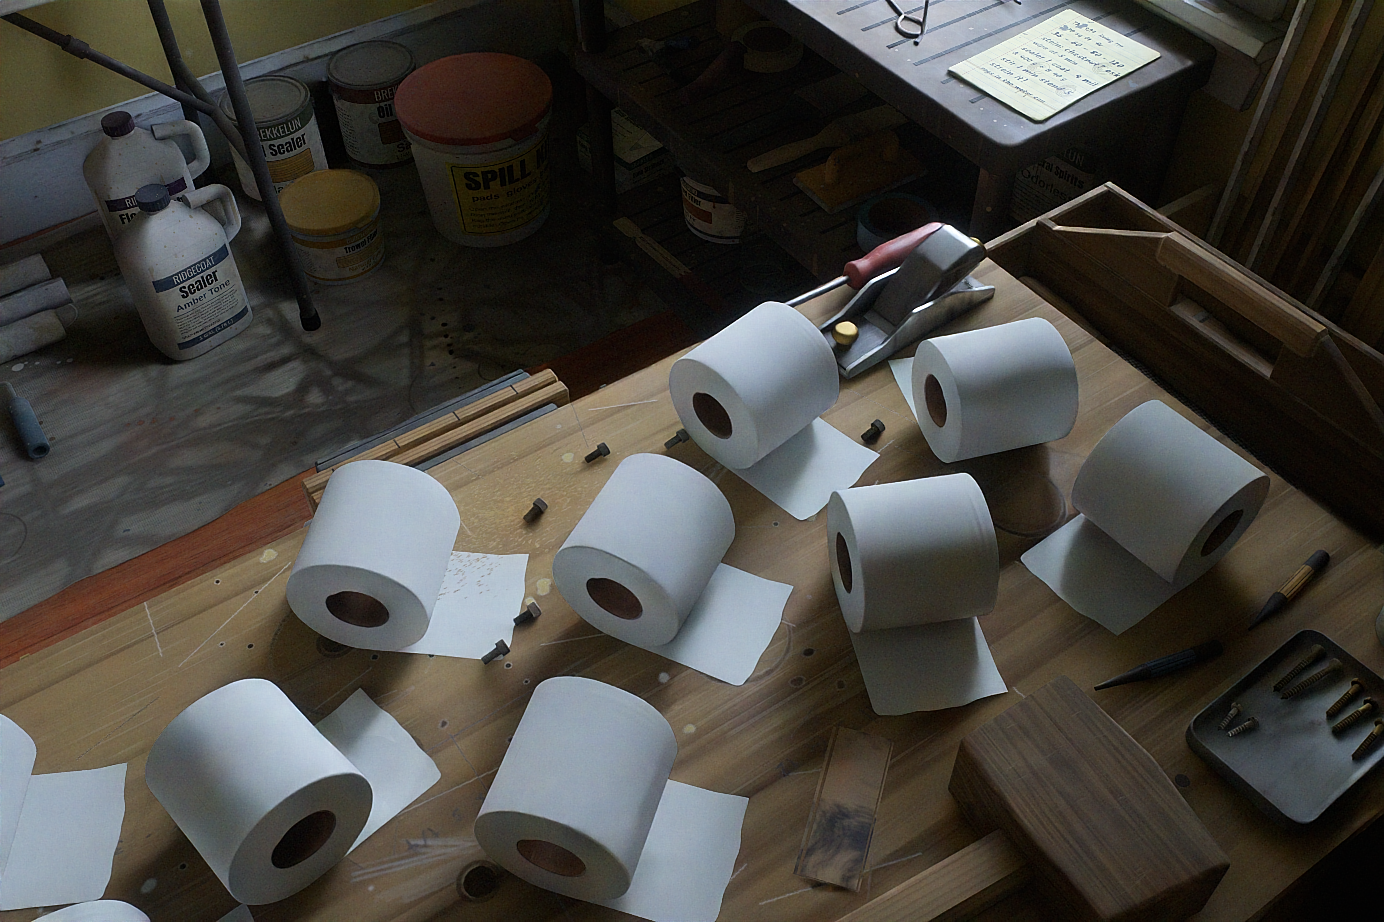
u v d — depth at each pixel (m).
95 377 2.190
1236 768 0.779
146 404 2.144
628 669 0.838
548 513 0.927
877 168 1.813
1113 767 0.719
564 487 0.944
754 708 0.817
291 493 2.012
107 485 2.026
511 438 0.978
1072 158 1.591
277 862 0.714
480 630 0.860
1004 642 0.847
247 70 2.513
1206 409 1.194
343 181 2.331
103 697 0.829
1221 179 1.564
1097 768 0.718
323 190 2.312
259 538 1.952
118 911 0.661
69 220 2.487
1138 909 0.666
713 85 1.930
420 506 0.833
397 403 2.135
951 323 1.057
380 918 0.729
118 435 2.098
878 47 1.460
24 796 0.755
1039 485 0.938
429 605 0.818
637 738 0.715
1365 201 1.318
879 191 1.792
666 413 0.993
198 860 0.754
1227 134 1.529
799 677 0.831
